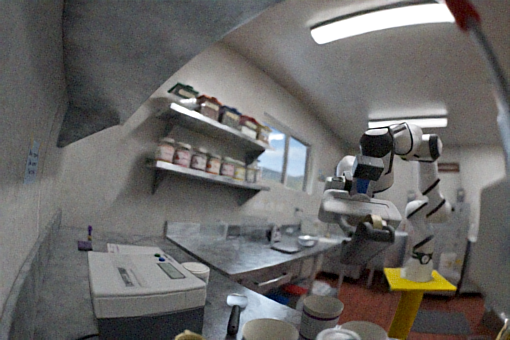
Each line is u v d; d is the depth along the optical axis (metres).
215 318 0.427
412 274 0.653
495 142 1.670
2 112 0.099
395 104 2.023
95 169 0.933
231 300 0.539
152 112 1.197
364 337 0.266
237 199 1.771
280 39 1.482
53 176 0.537
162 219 1.261
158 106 1.226
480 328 0.590
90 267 0.262
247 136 1.489
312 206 2.837
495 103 1.012
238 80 1.763
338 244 1.784
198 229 1.444
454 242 1.622
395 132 0.477
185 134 1.393
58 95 0.349
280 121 2.248
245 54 1.756
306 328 0.352
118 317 0.219
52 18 0.125
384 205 0.404
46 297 0.227
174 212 1.331
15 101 0.127
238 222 1.779
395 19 0.841
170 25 0.236
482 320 0.648
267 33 1.430
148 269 0.349
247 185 1.492
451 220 1.669
